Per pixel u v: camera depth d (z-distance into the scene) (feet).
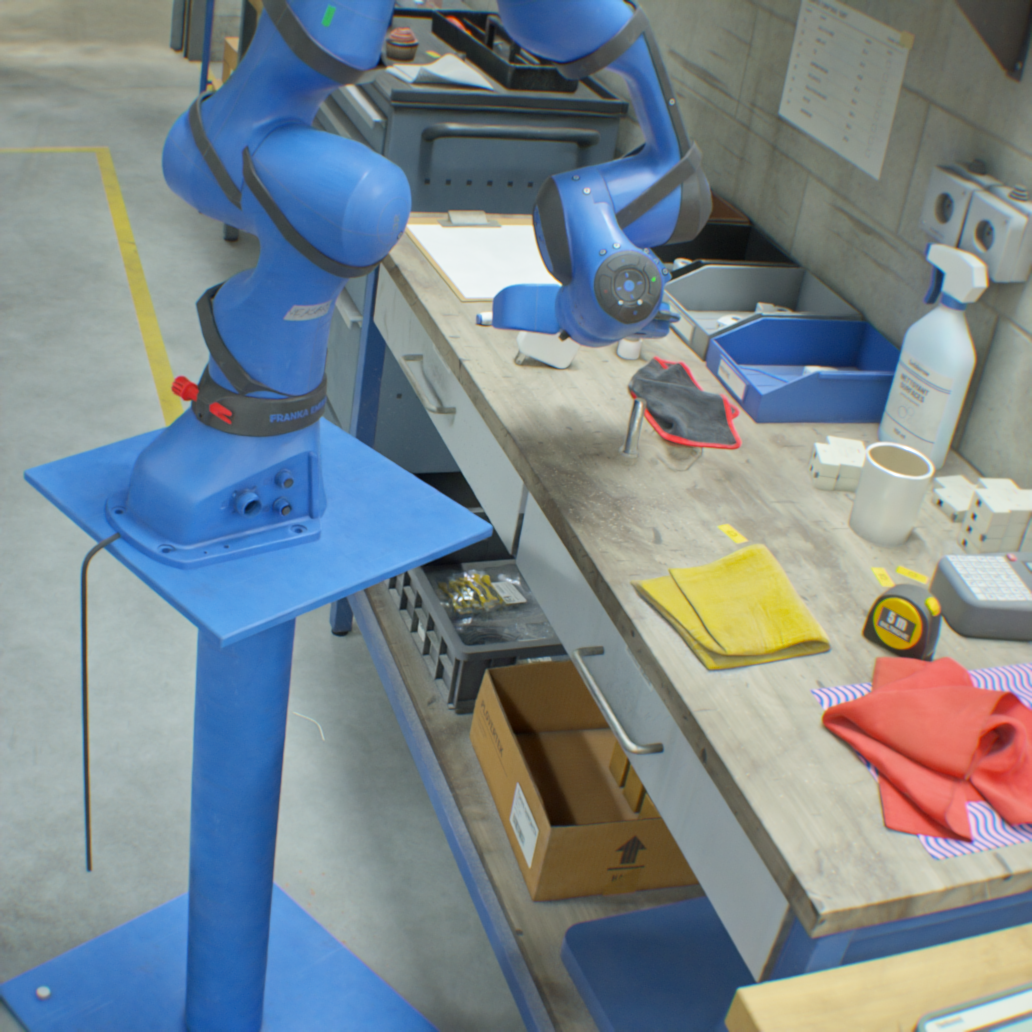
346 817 7.568
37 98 17.545
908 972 3.514
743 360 6.513
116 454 5.010
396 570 4.646
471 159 8.733
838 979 3.477
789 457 5.844
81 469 4.898
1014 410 5.704
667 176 4.749
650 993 5.894
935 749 4.194
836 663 4.653
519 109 8.612
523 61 9.173
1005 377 5.746
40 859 7.005
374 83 8.703
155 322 12.332
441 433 6.741
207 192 4.271
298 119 4.289
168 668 8.428
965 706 4.329
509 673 7.179
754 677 4.536
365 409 8.098
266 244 4.219
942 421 5.764
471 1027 6.470
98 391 11.172
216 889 5.606
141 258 13.486
